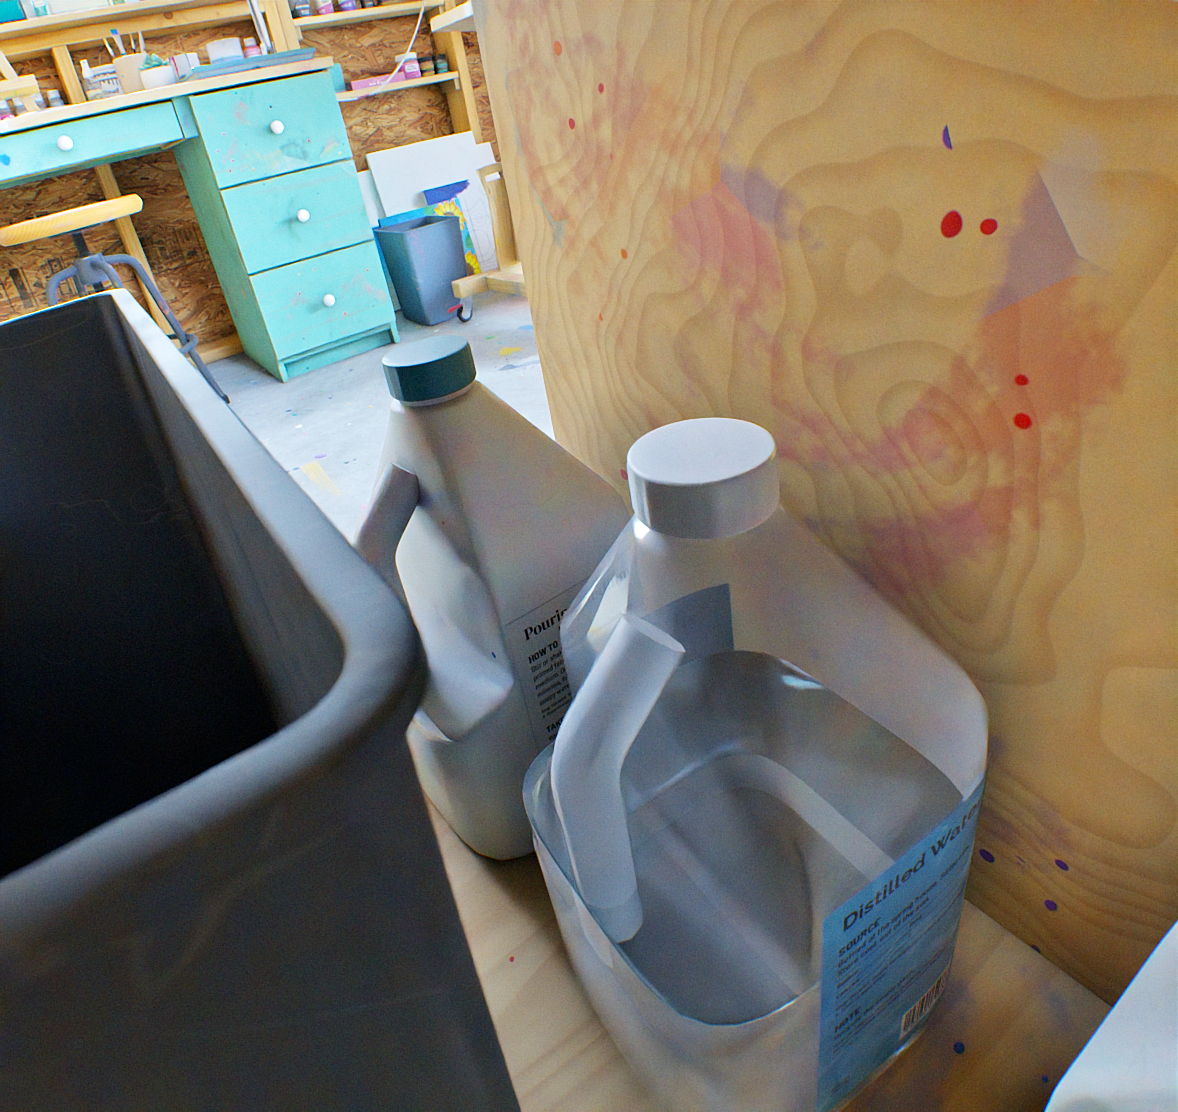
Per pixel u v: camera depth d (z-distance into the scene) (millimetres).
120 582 370
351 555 83
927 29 213
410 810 73
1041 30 189
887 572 312
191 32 2207
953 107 216
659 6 293
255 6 1991
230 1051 66
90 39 1967
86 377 339
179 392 158
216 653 406
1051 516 241
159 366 184
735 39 270
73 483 347
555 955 363
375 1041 77
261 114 1789
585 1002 340
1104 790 262
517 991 350
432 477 356
